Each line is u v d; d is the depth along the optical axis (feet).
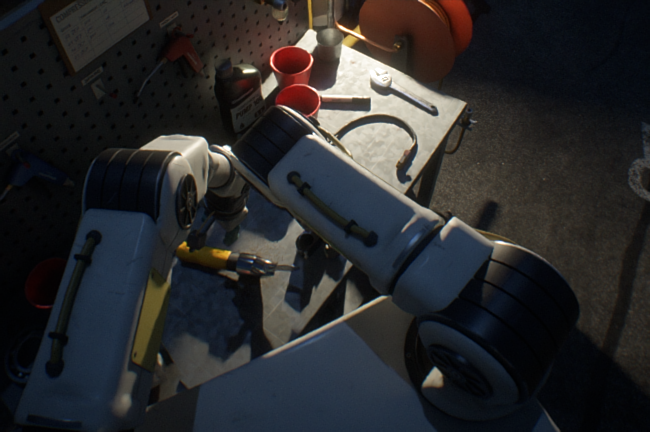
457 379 1.124
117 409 0.940
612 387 4.738
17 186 2.690
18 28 2.418
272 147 1.631
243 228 3.477
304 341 1.490
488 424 1.277
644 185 6.593
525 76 8.297
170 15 3.362
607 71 8.303
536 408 1.298
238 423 1.303
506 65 8.503
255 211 3.578
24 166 2.678
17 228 2.880
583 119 7.559
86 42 2.813
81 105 2.999
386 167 3.830
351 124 4.128
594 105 7.756
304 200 1.479
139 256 1.180
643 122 7.436
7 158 2.649
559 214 6.380
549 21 9.326
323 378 1.401
